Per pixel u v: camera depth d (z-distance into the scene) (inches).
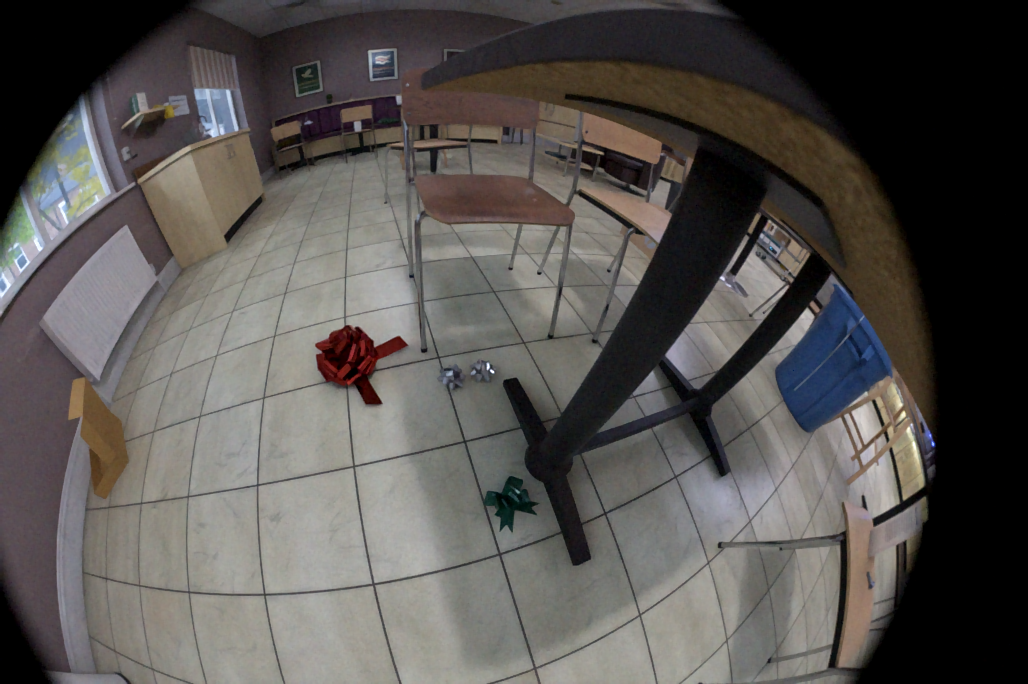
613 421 30.77
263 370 33.84
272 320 39.26
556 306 33.51
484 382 33.17
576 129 155.32
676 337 10.03
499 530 24.60
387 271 45.43
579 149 25.08
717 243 5.87
